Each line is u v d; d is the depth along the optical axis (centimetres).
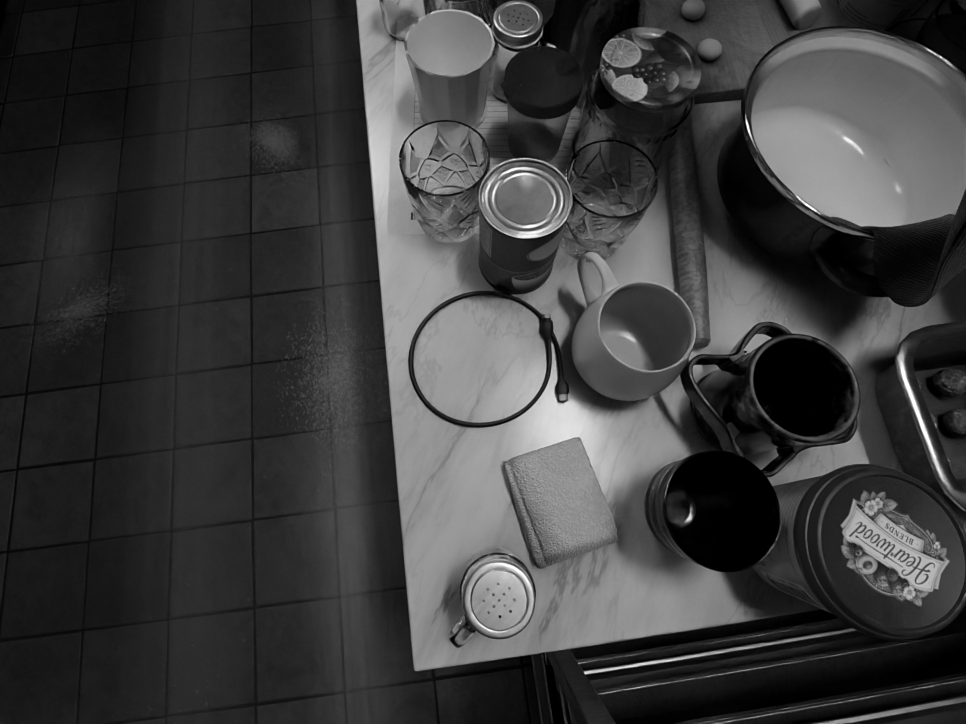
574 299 50.0
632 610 42.0
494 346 48.6
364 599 120.0
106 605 119.7
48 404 133.9
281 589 120.7
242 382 135.3
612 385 41.3
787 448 40.1
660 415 46.7
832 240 43.8
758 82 46.0
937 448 39.3
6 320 140.9
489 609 34.0
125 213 150.5
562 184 41.0
